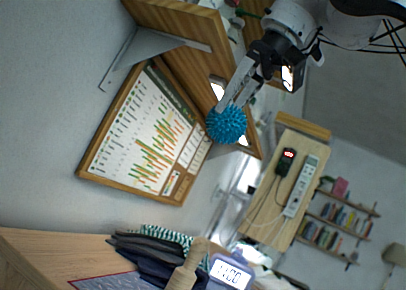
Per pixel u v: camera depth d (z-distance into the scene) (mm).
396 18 392
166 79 798
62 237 598
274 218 1762
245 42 1199
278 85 1422
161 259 678
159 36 612
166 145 945
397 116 2848
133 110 725
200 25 512
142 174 882
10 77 418
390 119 2981
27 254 434
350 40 492
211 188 1595
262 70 547
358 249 3724
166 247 730
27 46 423
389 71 2291
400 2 380
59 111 535
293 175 1804
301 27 492
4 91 417
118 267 605
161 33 604
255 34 1108
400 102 2598
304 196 1754
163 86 799
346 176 4028
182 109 945
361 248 3718
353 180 3989
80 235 676
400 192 3774
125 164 783
